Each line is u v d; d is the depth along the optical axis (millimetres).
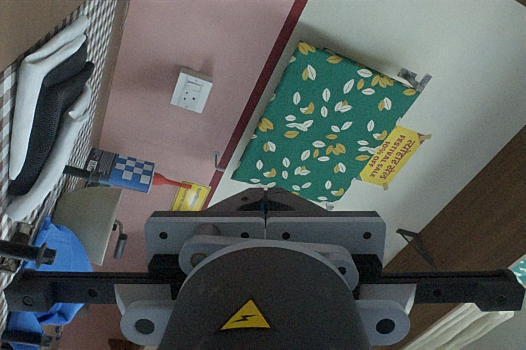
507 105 1122
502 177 1201
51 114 347
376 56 979
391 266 1573
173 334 79
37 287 119
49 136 360
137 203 1237
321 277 92
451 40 968
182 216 131
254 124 1081
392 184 1295
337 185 1153
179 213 133
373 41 951
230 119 1062
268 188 200
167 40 900
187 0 845
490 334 1696
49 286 121
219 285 86
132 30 876
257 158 1055
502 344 1630
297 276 87
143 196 1220
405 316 106
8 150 349
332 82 919
